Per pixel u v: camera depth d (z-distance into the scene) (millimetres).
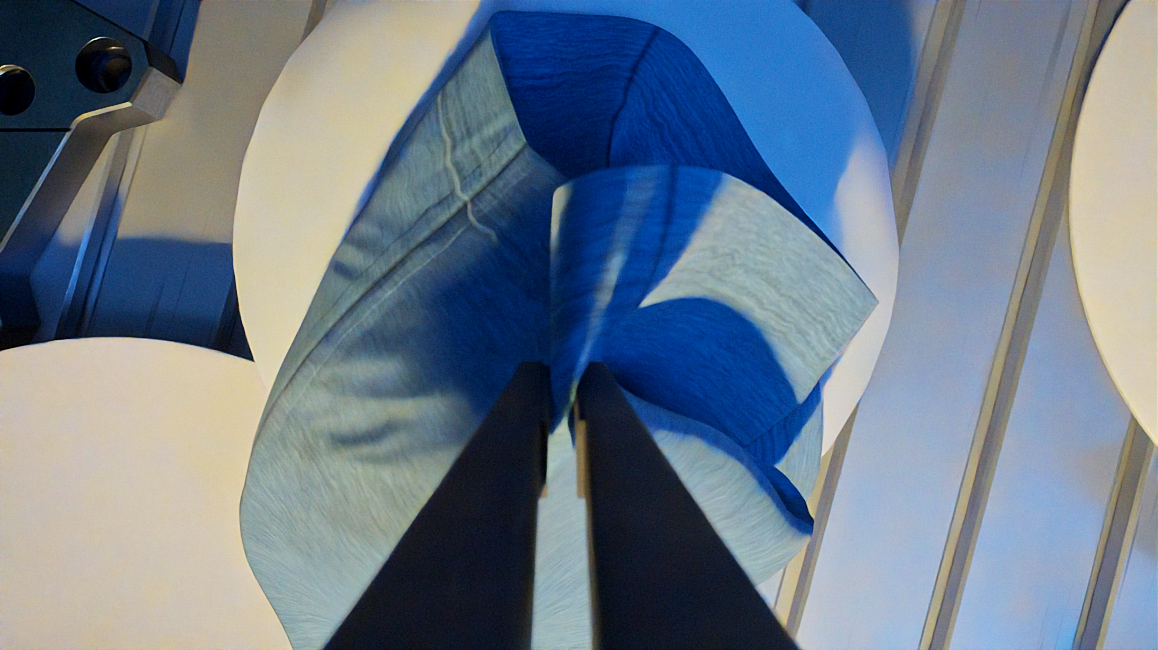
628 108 267
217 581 320
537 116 278
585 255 146
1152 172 332
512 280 203
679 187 149
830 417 294
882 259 295
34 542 315
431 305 217
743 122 283
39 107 307
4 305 310
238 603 320
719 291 202
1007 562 338
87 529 316
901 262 340
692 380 236
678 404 245
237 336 344
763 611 79
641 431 121
